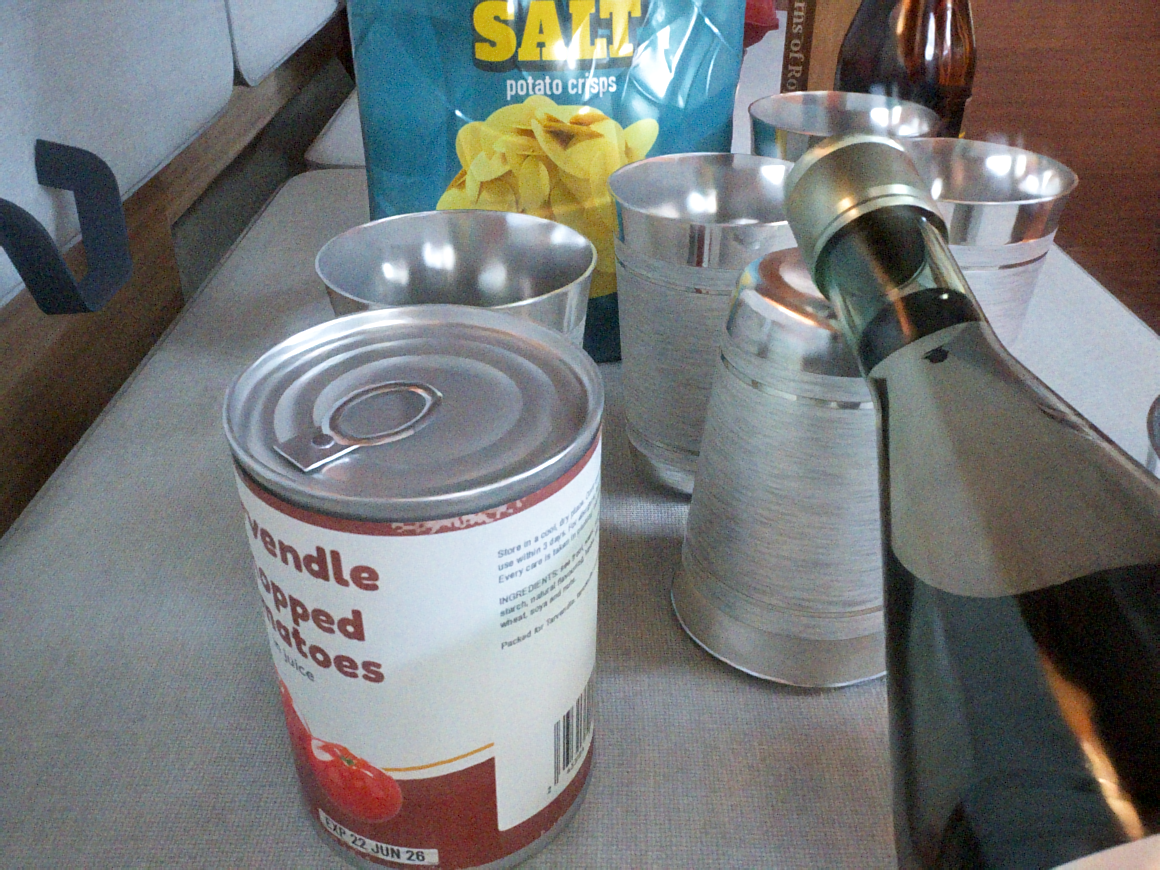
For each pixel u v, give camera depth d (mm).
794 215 251
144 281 729
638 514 368
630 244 332
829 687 298
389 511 183
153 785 265
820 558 277
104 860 248
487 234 323
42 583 340
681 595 315
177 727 282
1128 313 537
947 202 329
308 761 236
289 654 217
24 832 254
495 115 402
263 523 199
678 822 259
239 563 342
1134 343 500
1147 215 1485
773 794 267
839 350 252
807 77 539
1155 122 1420
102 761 272
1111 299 552
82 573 343
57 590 336
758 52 1078
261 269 569
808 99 460
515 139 407
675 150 421
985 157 387
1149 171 1453
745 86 936
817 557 277
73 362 626
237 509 370
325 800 239
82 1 471
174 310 784
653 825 258
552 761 237
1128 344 498
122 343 694
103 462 403
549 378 225
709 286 322
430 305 243
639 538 356
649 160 366
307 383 221
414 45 390
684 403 349
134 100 535
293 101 1227
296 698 225
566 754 242
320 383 221
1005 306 352
